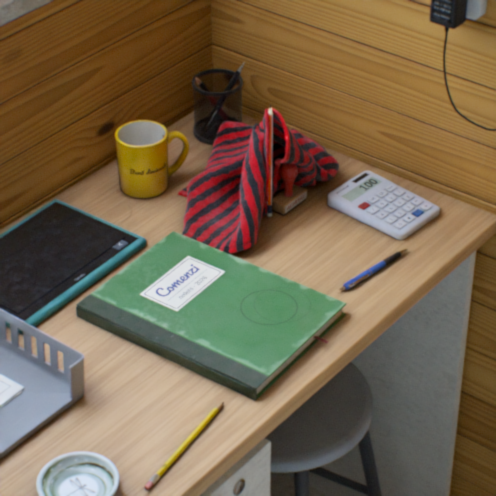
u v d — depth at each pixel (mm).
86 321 1939
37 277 1994
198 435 1753
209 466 1709
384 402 2464
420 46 2113
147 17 2229
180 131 2349
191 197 2123
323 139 2330
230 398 1809
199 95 2333
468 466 2471
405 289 1994
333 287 1999
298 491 2159
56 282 1985
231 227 2109
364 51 2187
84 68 2153
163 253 2033
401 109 2193
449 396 2353
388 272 2027
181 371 1852
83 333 1918
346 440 2153
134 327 1895
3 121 2052
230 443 1742
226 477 1794
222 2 2331
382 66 2178
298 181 2174
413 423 2441
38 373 1844
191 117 2387
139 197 2181
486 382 2349
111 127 2257
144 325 1899
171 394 1816
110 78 2210
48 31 2059
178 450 1722
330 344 1896
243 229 2046
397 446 2495
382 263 2030
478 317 2292
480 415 2394
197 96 2278
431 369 2351
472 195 2183
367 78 2208
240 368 1826
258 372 1819
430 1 2064
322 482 2681
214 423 1771
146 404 1800
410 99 2172
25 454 1727
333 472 2453
